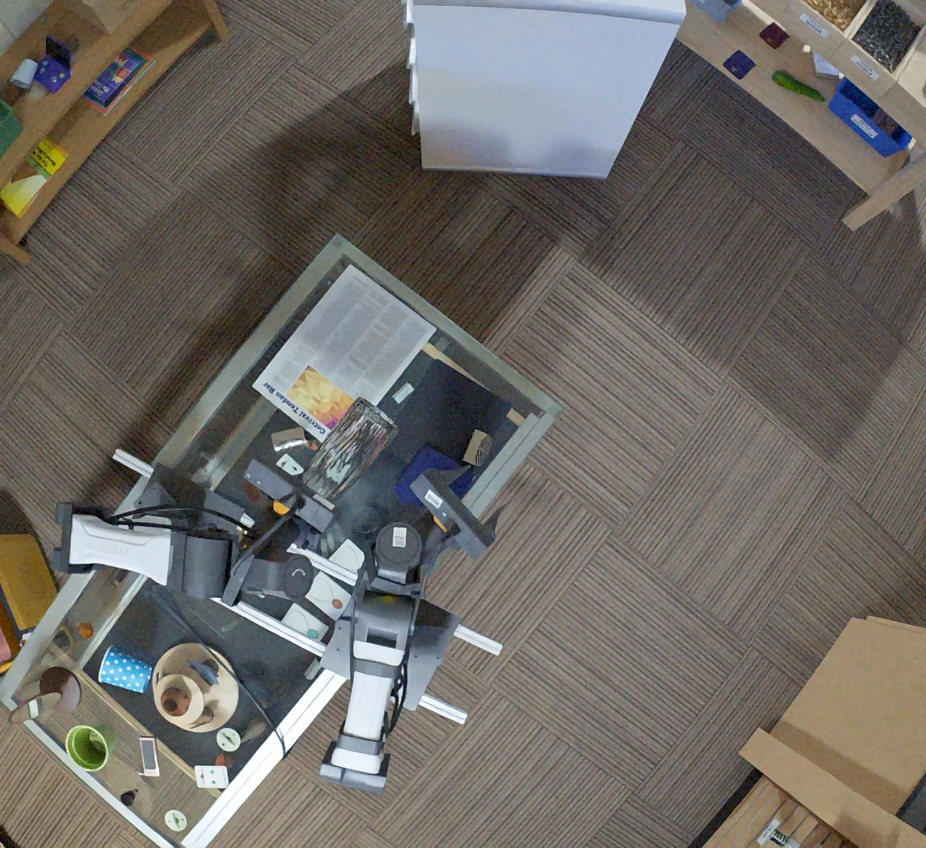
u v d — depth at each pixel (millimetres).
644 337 2470
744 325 2473
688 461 2444
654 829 2365
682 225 2496
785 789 1978
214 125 2525
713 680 2398
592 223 2496
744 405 2456
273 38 2548
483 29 1656
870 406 2455
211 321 2478
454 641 2410
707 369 2463
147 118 2529
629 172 2508
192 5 2376
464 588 2421
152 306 2482
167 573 943
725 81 2534
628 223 2496
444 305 2478
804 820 1868
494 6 1558
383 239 2493
